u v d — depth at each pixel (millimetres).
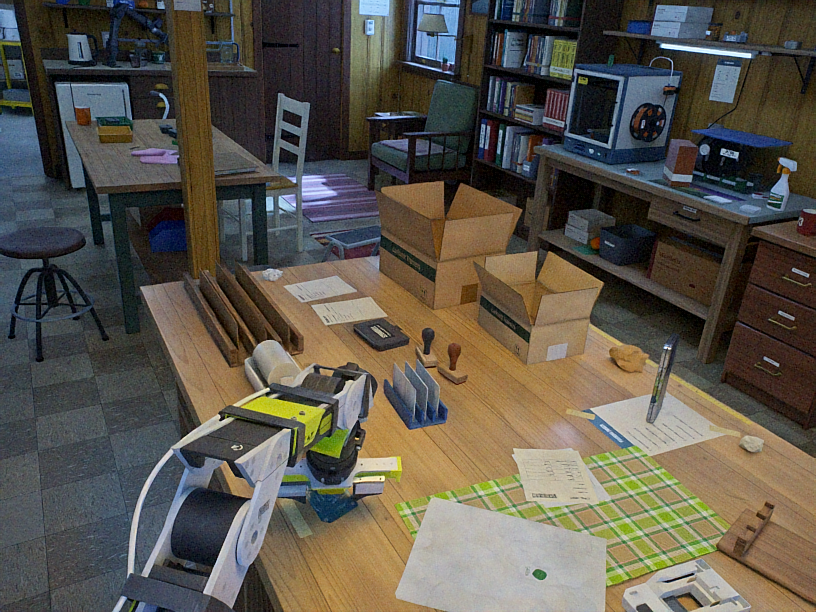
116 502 2239
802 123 3355
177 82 2757
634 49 4172
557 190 4510
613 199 4505
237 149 3690
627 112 3690
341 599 831
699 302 3489
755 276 2940
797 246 2738
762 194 3315
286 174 6178
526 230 4841
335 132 6668
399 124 5874
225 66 5445
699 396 1316
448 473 1059
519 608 830
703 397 1314
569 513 989
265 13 5934
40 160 6065
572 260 4577
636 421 1222
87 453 2456
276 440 571
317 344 1412
